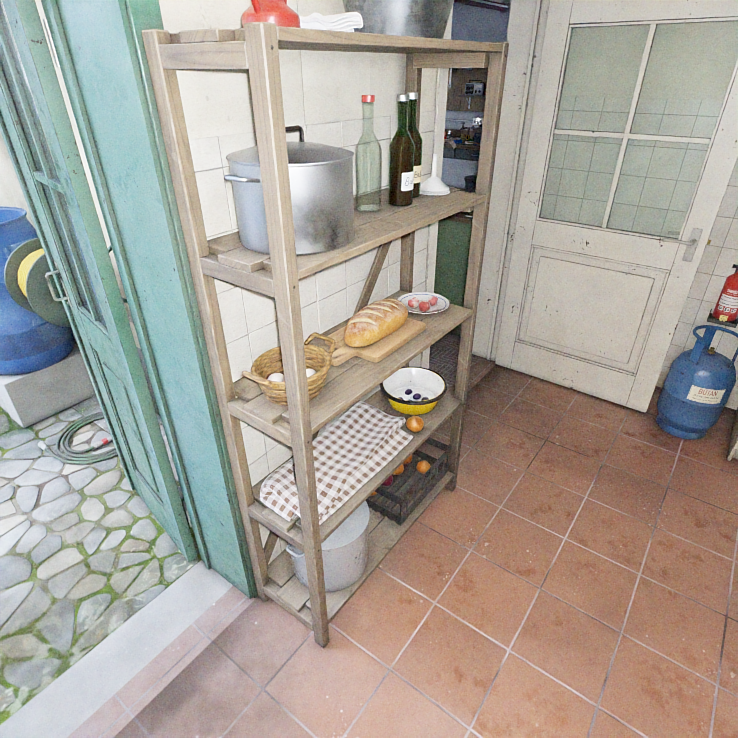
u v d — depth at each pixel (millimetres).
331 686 1624
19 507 2296
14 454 2603
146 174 1101
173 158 1057
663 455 2586
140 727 1524
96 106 1104
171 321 1322
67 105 2057
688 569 1999
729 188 2503
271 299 1479
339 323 1764
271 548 1846
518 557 2050
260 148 894
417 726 1525
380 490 2015
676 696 1596
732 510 2265
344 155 1082
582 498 2329
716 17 2011
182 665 1682
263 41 793
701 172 2253
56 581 1958
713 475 2459
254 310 1438
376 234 1250
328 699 1590
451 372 3294
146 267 1278
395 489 2200
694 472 2477
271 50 809
